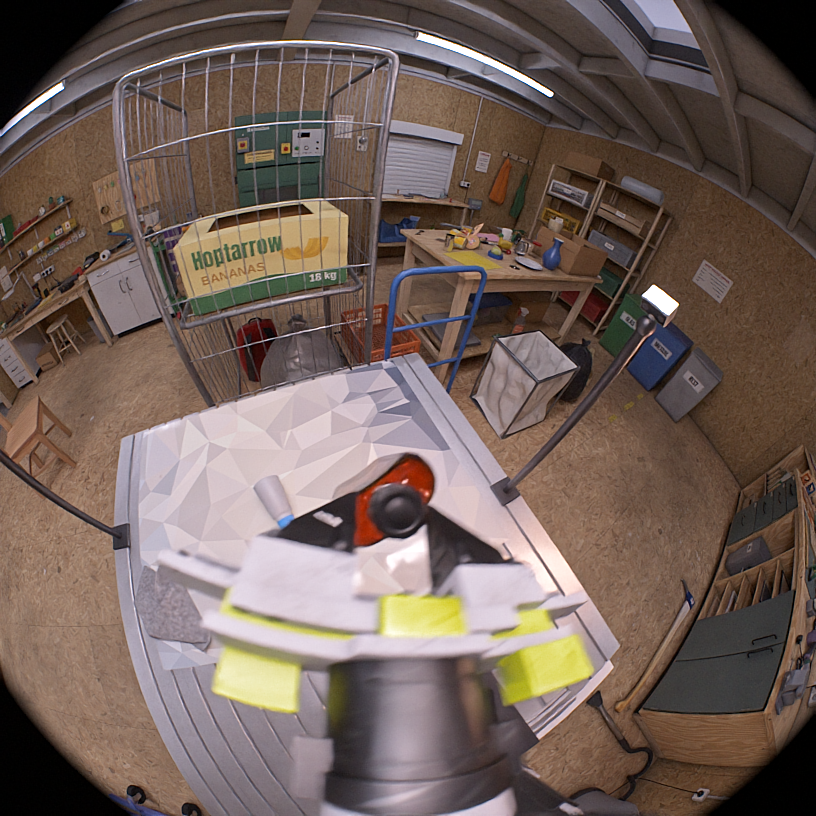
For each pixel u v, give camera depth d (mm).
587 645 406
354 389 789
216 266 593
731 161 784
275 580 76
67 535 683
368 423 721
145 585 331
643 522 1448
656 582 1160
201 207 1852
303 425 683
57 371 1339
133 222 341
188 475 526
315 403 735
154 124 888
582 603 109
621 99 1022
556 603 106
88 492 913
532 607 100
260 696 50
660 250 2139
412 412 767
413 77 1657
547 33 569
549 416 1956
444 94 1919
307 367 1125
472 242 1553
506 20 505
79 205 871
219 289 646
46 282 990
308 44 231
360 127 1992
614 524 1428
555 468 1658
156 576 334
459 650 64
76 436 1082
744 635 427
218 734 183
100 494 946
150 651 245
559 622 446
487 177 3053
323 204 801
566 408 2046
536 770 472
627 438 1946
